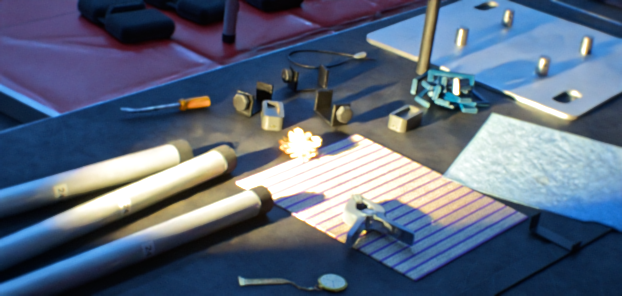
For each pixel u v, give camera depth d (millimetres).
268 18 4953
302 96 2750
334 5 5197
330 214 2263
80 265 1929
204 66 4417
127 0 4724
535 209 2390
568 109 2845
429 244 2207
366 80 2882
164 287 1982
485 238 2253
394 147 2567
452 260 2170
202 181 2294
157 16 4608
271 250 2127
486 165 2538
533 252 2235
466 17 3352
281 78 2830
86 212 2077
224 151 2337
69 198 2184
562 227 2337
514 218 2338
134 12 4616
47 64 4259
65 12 4732
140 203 2164
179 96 2668
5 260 1945
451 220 2300
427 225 2271
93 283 1968
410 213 2305
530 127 2744
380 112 2723
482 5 3489
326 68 2784
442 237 2237
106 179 2221
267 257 2104
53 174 2280
